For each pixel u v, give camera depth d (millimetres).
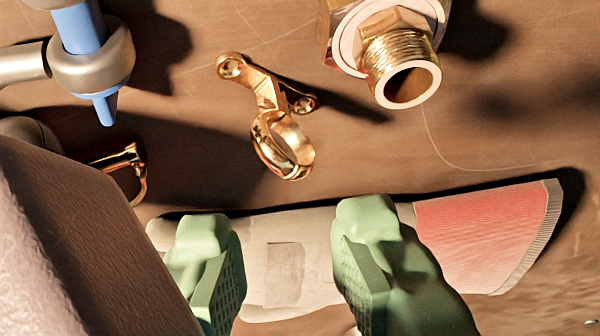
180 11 253
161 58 275
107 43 240
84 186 57
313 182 347
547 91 280
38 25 260
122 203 62
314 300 401
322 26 246
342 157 328
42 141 274
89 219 53
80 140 322
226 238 182
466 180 341
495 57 265
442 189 349
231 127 311
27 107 302
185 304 60
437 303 140
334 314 487
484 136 309
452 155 323
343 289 179
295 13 251
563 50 258
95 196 57
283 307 436
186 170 341
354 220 165
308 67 276
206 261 179
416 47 214
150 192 359
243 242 361
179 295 60
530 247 336
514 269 358
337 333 517
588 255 405
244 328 510
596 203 354
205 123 310
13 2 250
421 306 141
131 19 257
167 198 363
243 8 250
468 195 330
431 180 342
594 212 362
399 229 163
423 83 226
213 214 185
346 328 509
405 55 213
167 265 186
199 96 294
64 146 326
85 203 54
